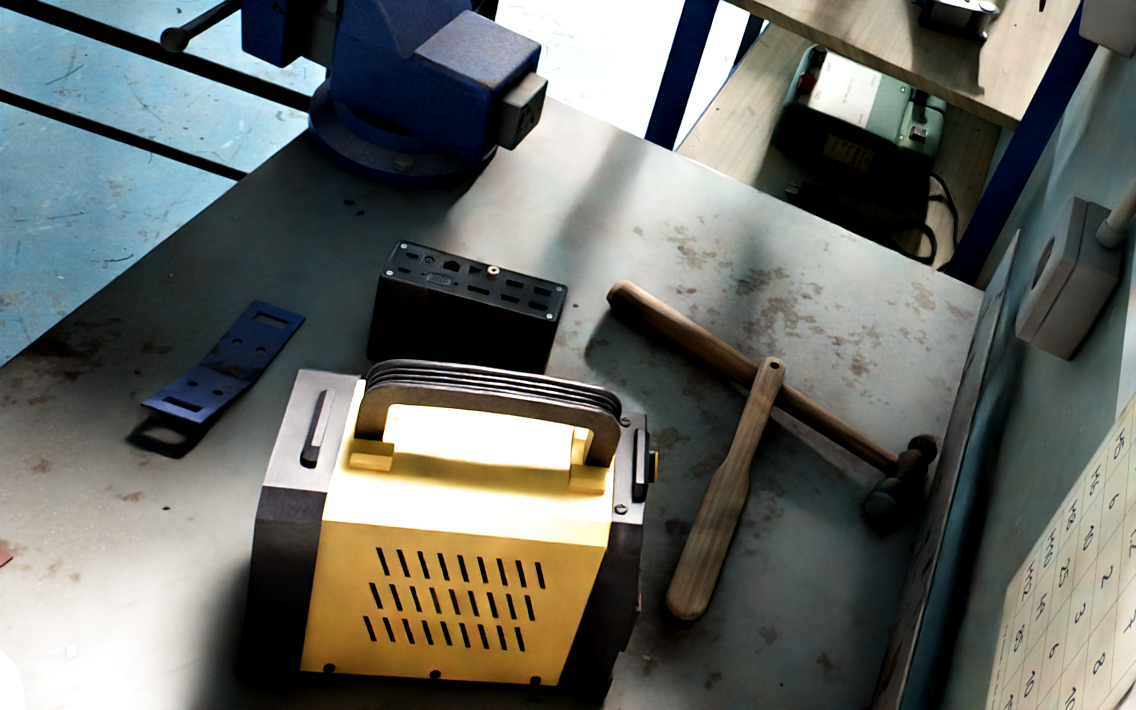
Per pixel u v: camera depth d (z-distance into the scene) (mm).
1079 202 924
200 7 2589
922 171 1924
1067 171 1363
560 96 2783
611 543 739
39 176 2117
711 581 887
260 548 694
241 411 907
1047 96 1447
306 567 710
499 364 982
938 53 1534
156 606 783
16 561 775
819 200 1833
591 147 1275
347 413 734
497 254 1114
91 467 837
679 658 878
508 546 728
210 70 1287
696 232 1231
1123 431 690
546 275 1116
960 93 1478
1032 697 641
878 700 876
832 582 971
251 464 878
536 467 754
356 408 742
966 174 2074
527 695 820
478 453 747
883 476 1073
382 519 702
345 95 1130
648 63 3001
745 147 1917
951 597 967
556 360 1045
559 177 1222
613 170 1259
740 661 892
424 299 942
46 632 751
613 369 1059
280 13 1092
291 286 1008
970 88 1495
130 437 862
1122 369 756
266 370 940
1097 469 709
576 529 736
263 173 1091
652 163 1289
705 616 910
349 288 1027
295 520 685
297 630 746
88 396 875
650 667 865
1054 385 934
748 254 1233
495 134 1143
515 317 951
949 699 825
